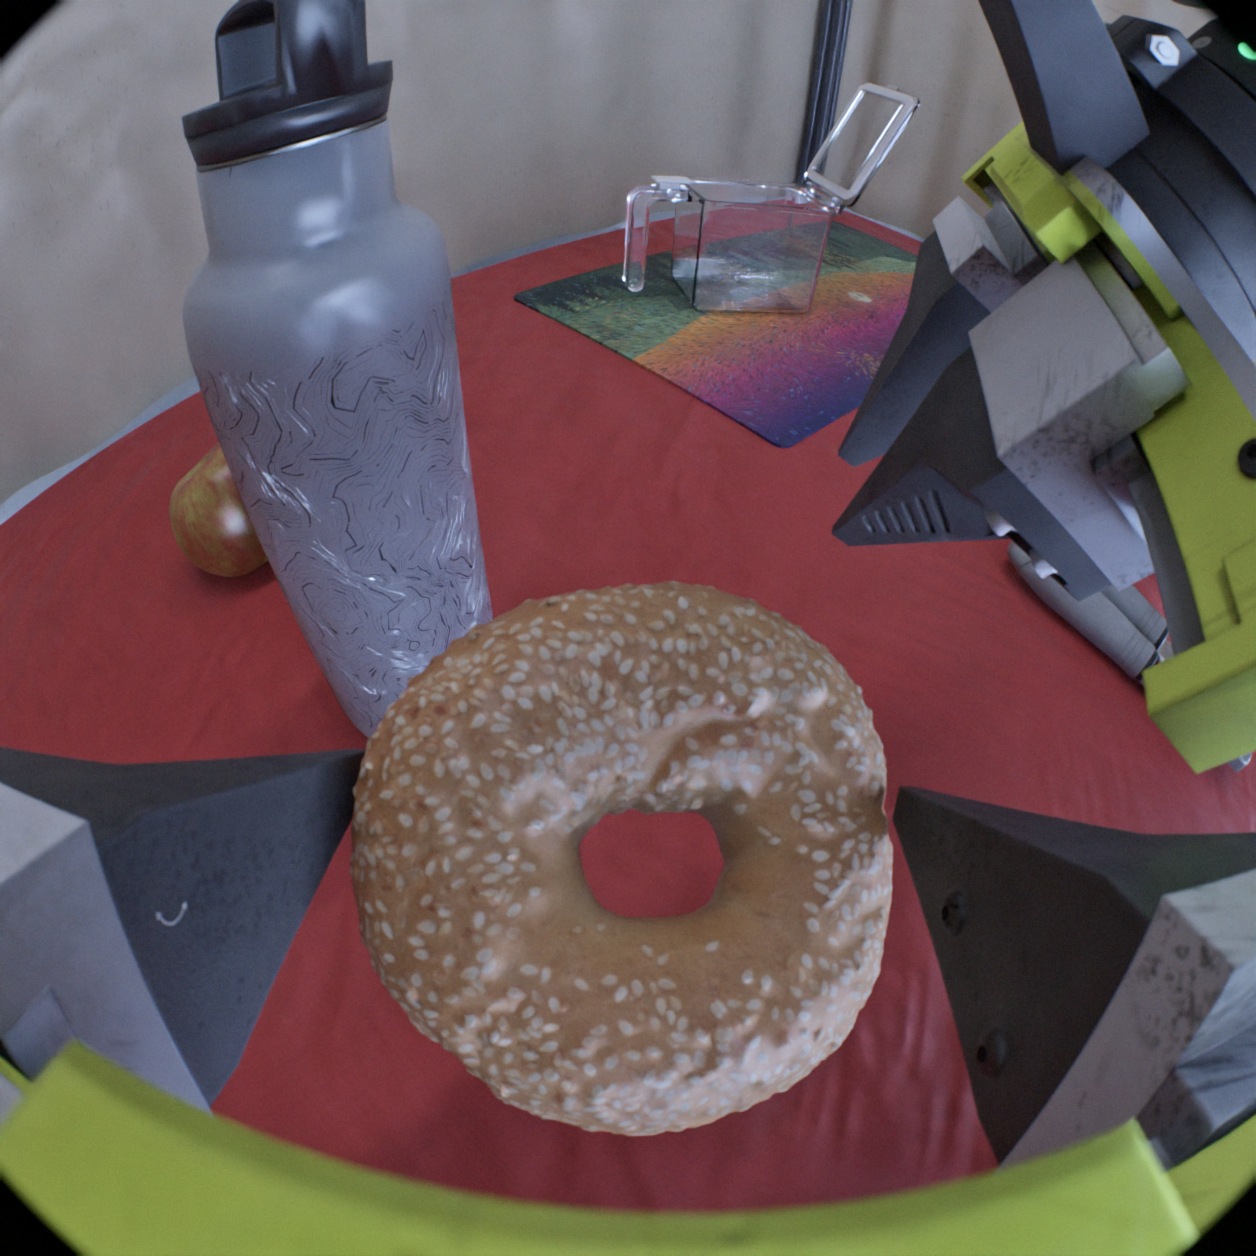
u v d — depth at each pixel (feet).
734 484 1.250
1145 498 0.234
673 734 0.301
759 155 2.519
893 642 1.031
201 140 0.288
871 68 2.138
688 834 0.818
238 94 0.332
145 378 1.353
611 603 0.315
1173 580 0.206
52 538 1.085
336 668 0.707
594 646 0.298
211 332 0.381
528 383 1.442
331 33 0.261
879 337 1.728
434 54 1.273
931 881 0.264
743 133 2.351
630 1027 0.244
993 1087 0.167
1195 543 0.187
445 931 0.250
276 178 0.326
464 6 1.213
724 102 2.071
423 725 0.280
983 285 0.388
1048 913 0.169
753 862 0.309
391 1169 0.515
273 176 0.324
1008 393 0.285
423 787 0.269
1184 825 0.811
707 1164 0.551
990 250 0.367
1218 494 0.181
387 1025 0.633
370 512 0.534
